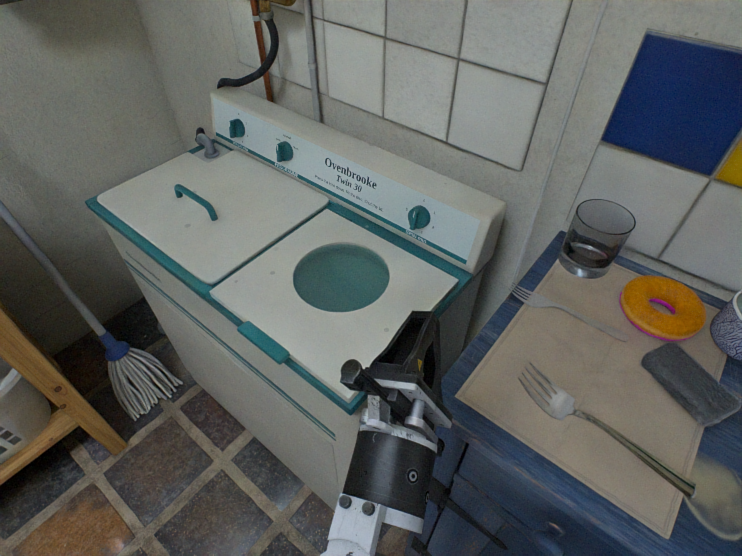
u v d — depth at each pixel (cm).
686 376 52.9
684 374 53.1
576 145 68.9
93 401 145.2
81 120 129.0
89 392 147.7
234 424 139.8
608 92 61.8
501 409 53.0
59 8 113.0
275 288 75.0
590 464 48.5
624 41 57.2
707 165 58.3
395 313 71.3
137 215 89.5
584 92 63.8
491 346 59.3
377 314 71.1
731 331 55.6
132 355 133.9
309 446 91.0
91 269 153.3
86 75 124.6
